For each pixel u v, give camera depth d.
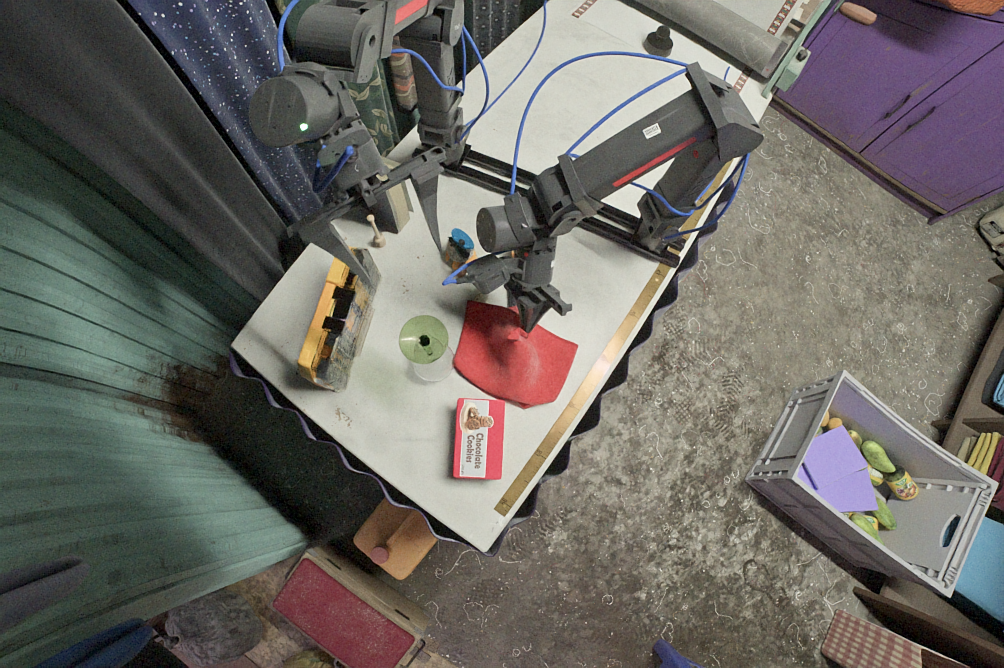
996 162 1.594
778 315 1.789
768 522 1.597
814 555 1.561
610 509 1.619
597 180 0.629
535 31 1.127
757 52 1.025
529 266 0.759
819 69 1.700
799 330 1.775
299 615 1.262
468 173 0.995
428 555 1.580
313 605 1.271
